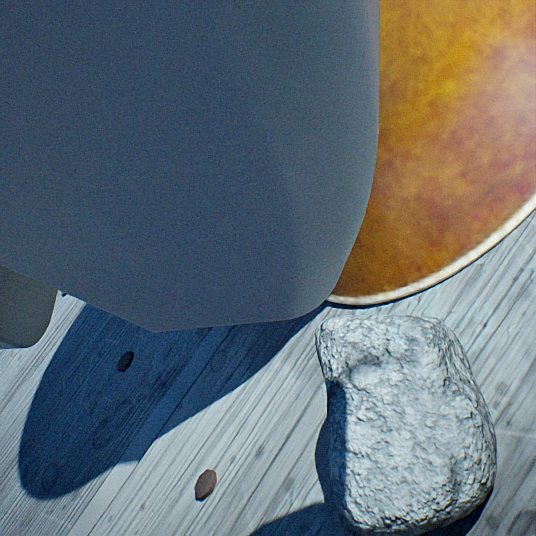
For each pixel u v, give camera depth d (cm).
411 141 19.0
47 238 5.1
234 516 19.9
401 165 19.1
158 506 22.2
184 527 20.9
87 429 27.1
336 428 15.4
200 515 20.8
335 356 16.1
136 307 6.5
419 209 19.2
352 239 5.8
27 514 26.8
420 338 15.8
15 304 7.6
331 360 16.1
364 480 14.9
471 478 14.8
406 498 14.6
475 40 19.0
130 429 25.3
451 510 14.7
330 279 6.3
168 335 26.9
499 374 16.7
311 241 5.2
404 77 18.6
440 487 14.6
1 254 5.3
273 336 22.8
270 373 21.9
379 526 14.6
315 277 6.0
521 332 16.9
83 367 29.9
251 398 21.9
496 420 16.2
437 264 19.3
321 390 20.1
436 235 19.2
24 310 7.7
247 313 6.7
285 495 19.0
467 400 15.4
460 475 14.7
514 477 15.3
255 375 22.3
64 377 30.5
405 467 14.8
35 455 28.7
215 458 21.6
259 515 19.3
